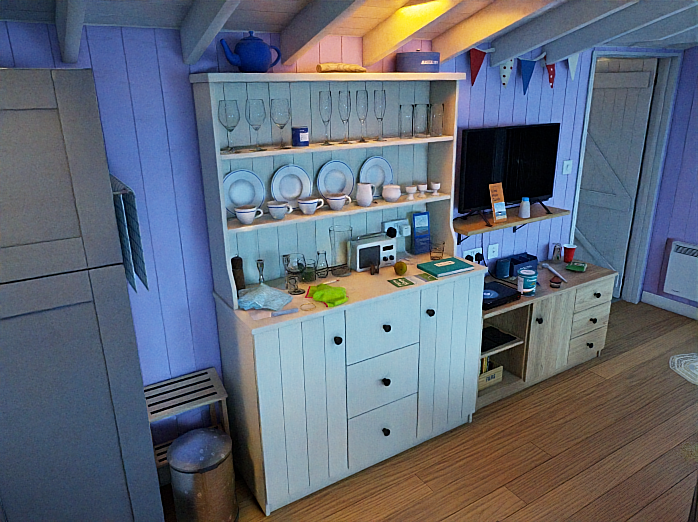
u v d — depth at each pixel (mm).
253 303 2076
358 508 2230
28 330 1382
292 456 2160
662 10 2384
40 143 1287
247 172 2161
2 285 1317
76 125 1312
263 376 1981
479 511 2206
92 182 1365
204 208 2150
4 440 1421
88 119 1323
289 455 2151
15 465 1454
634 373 3233
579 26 2321
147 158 1981
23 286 1343
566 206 3438
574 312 3101
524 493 2300
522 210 2904
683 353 3463
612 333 3750
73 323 1437
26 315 1370
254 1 1807
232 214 2158
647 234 4057
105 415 1552
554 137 2968
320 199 2234
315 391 2136
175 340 2230
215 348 2340
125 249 1584
